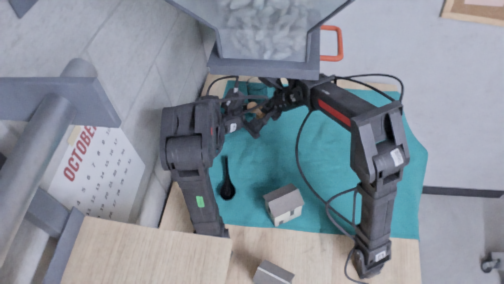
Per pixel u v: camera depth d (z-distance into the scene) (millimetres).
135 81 721
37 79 173
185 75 1039
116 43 624
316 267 795
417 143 990
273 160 989
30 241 423
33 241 430
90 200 577
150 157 835
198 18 505
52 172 471
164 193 942
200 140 560
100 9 553
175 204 920
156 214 892
